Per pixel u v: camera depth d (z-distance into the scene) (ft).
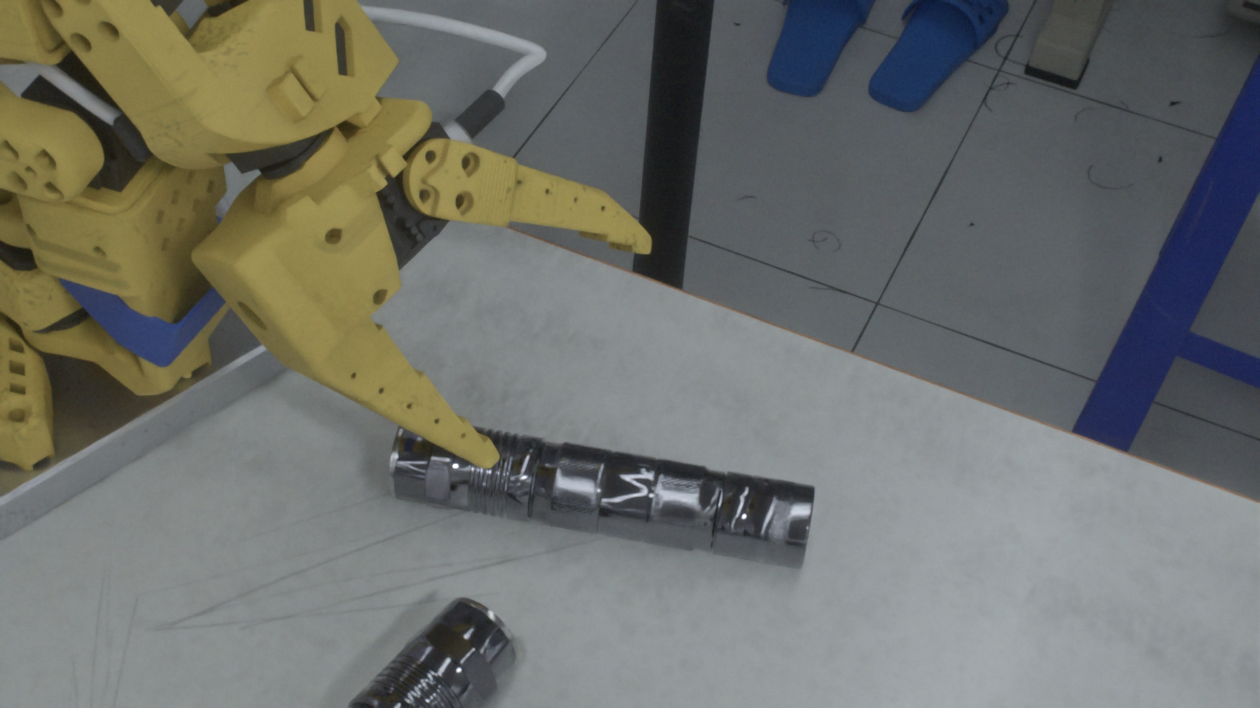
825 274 5.529
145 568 1.682
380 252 1.404
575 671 1.626
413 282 1.956
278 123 1.354
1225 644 1.680
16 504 1.677
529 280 1.967
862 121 6.043
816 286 5.491
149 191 1.469
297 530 1.720
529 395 1.852
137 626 1.638
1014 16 6.490
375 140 1.410
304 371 1.451
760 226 5.664
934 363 5.292
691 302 1.955
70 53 1.451
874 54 6.298
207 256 1.416
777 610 1.682
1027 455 1.827
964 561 1.732
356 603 1.666
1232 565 1.743
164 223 1.502
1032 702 1.626
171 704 1.584
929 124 6.048
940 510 1.773
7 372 1.694
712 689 1.620
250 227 1.411
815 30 6.281
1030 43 6.384
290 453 1.785
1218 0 6.616
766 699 1.616
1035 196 5.822
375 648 1.633
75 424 1.727
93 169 1.416
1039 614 1.693
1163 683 1.647
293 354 1.433
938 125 6.047
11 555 1.685
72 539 1.701
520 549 1.717
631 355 1.897
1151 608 1.704
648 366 1.887
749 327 1.933
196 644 1.627
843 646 1.658
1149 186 5.882
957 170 5.893
